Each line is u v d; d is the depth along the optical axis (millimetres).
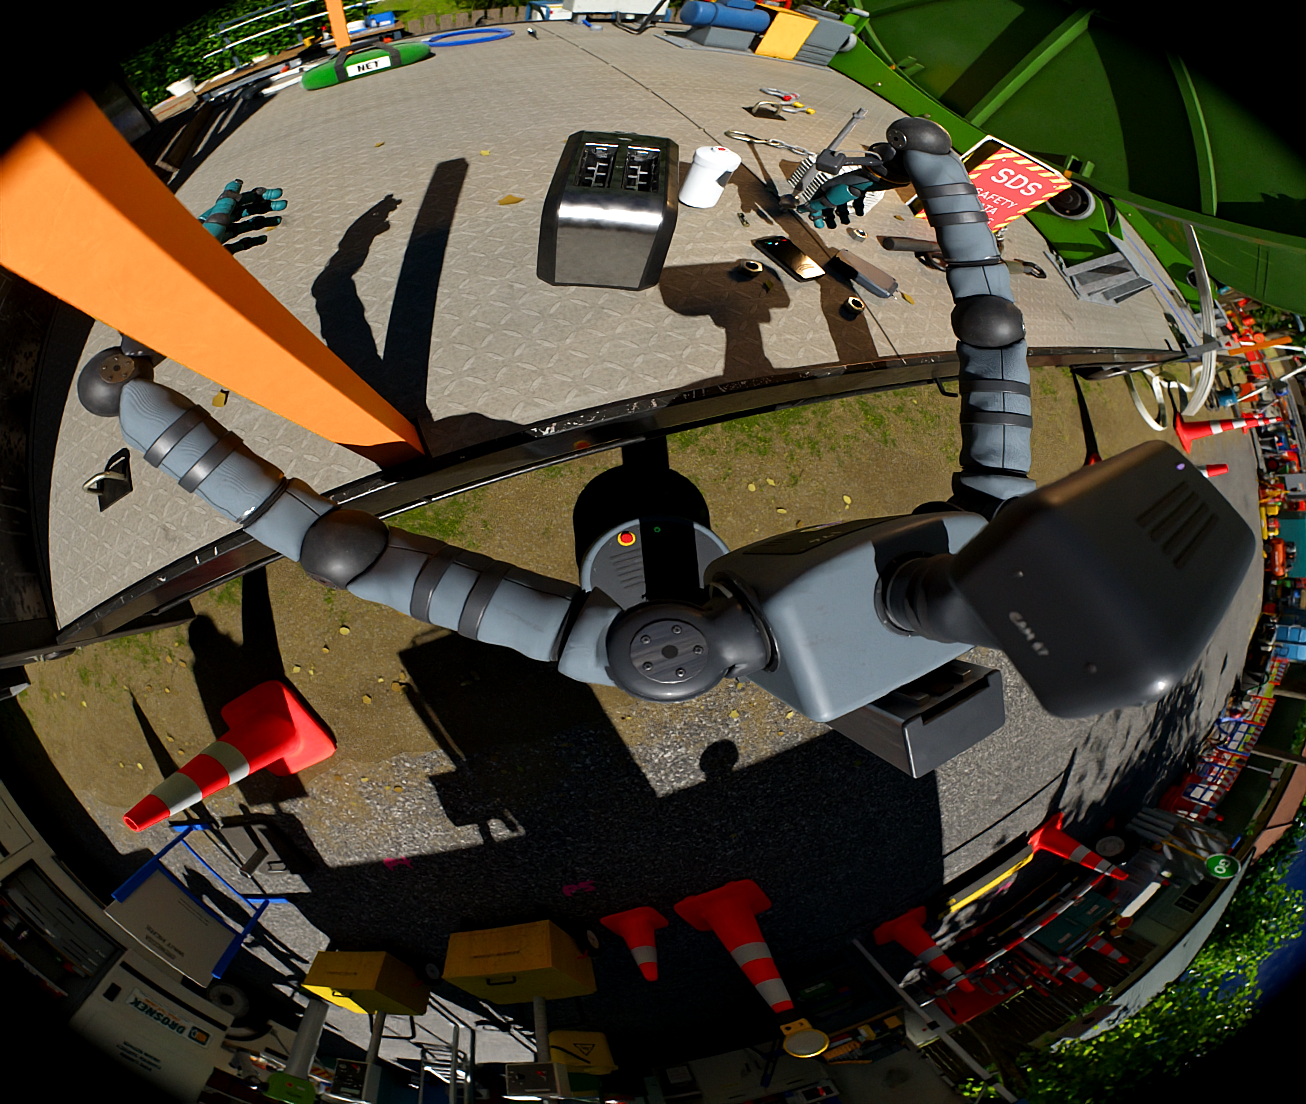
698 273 527
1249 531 105
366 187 415
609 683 323
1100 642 100
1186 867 1598
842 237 571
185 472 208
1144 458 131
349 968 1030
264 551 499
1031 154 483
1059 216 601
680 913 1567
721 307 534
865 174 280
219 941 702
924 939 1650
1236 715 2967
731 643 314
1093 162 362
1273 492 3139
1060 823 2147
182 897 752
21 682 631
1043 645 124
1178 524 107
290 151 353
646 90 485
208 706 1216
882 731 333
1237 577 93
